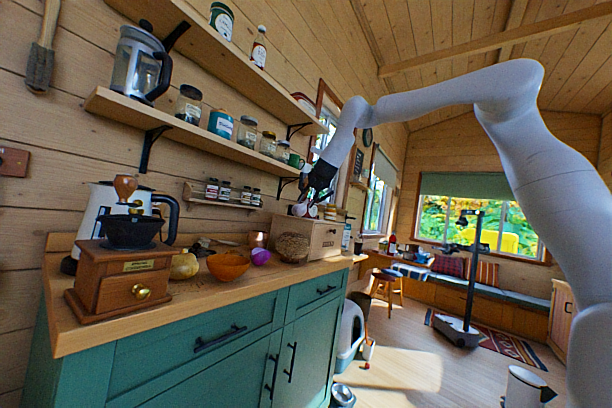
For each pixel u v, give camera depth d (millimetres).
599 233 287
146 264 380
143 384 394
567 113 2914
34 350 518
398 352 1854
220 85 931
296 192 1455
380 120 562
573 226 299
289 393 818
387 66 2390
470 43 1938
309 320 867
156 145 761
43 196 565
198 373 483
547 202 315
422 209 3932
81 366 320
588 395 257
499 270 3135
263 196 1210
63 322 310
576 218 295
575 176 301
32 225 556
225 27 728
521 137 384
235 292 521
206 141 741
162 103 762
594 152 2733
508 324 2593
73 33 579
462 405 1383
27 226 549
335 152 624
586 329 265
